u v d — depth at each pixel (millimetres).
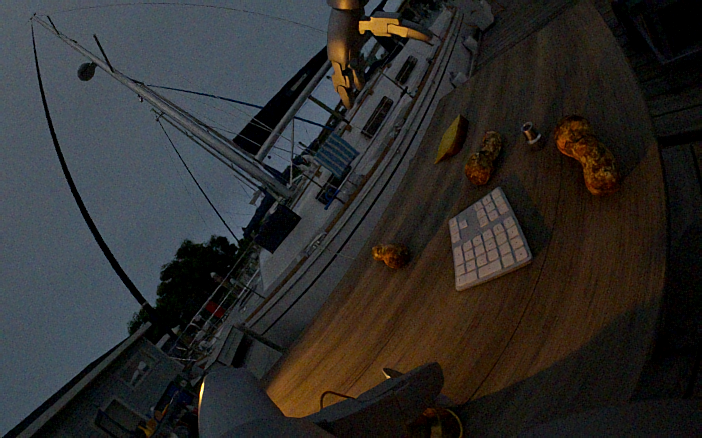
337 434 55
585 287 74
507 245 183
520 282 148
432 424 98
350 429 56
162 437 3843
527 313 121
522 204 192
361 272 522
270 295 2301
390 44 2940
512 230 185
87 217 3445
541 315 105
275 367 544
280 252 2799
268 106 3901
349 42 214
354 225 2119
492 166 261
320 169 2888
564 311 84
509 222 195
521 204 193
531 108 220
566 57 142
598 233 77
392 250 375
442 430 90
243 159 3846
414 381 75
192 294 31497
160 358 5535
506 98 298
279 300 2302
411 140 2076
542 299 112
